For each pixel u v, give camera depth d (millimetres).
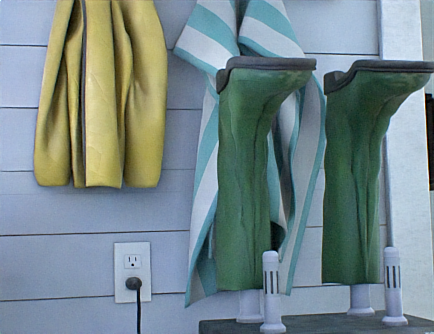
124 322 1345
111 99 1260
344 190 1161
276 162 1383
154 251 1369
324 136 1399
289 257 1386
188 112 1405
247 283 1111
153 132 1308
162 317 1361
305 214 1403
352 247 1152
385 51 1485
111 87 1265
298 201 1402
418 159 1481
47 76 1255
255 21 1326
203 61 1289
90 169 1238
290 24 1375
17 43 1345
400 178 1469
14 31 1345
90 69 1259
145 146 1301
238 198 1113
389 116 1113
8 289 1306
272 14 1346
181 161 1394
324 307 1432
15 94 1337
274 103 1043
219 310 1386
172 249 1376
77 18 1296
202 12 1332
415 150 1481
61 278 1327
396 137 1474
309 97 1398
